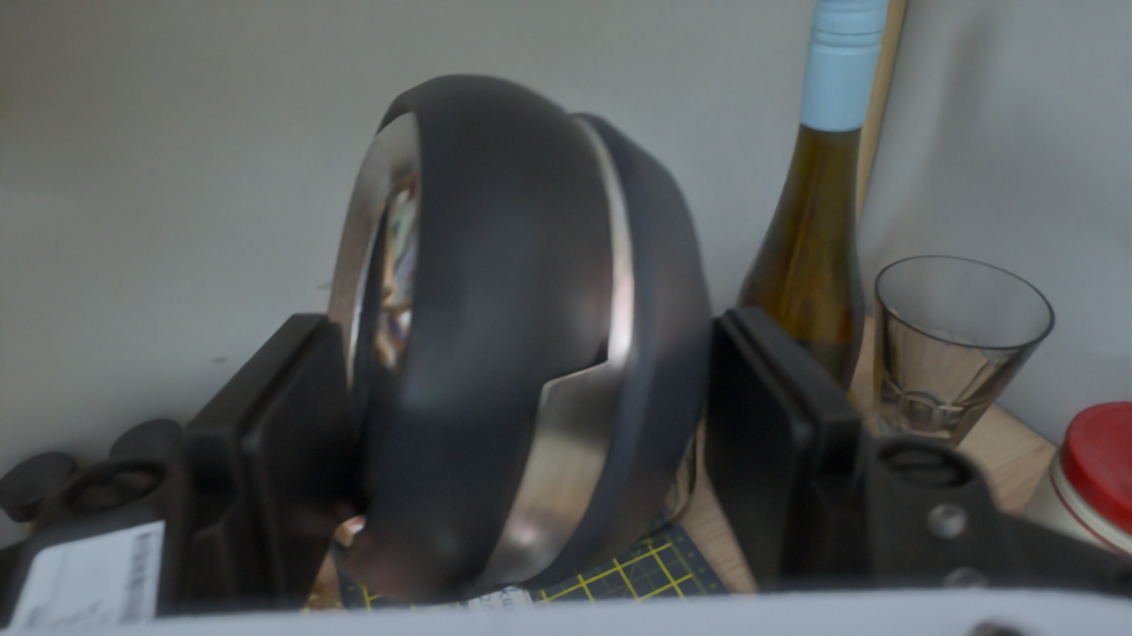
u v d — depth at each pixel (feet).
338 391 0.347
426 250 0.278
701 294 0.334
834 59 0.951
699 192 1.776
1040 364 1.613
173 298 1.343
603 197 0.315
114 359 1.356
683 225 0.343
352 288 0.475
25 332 1.258
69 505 0.217
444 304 0.271
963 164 1.649
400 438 0.277
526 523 0.302
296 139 1.285
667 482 0.337
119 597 0.169
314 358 0.310
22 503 1.258
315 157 1.317
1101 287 1.431
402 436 0.277
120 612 0.164
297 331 0.323
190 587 0.224
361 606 1.378
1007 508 1.489
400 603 1.379
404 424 0.276
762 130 1.756
